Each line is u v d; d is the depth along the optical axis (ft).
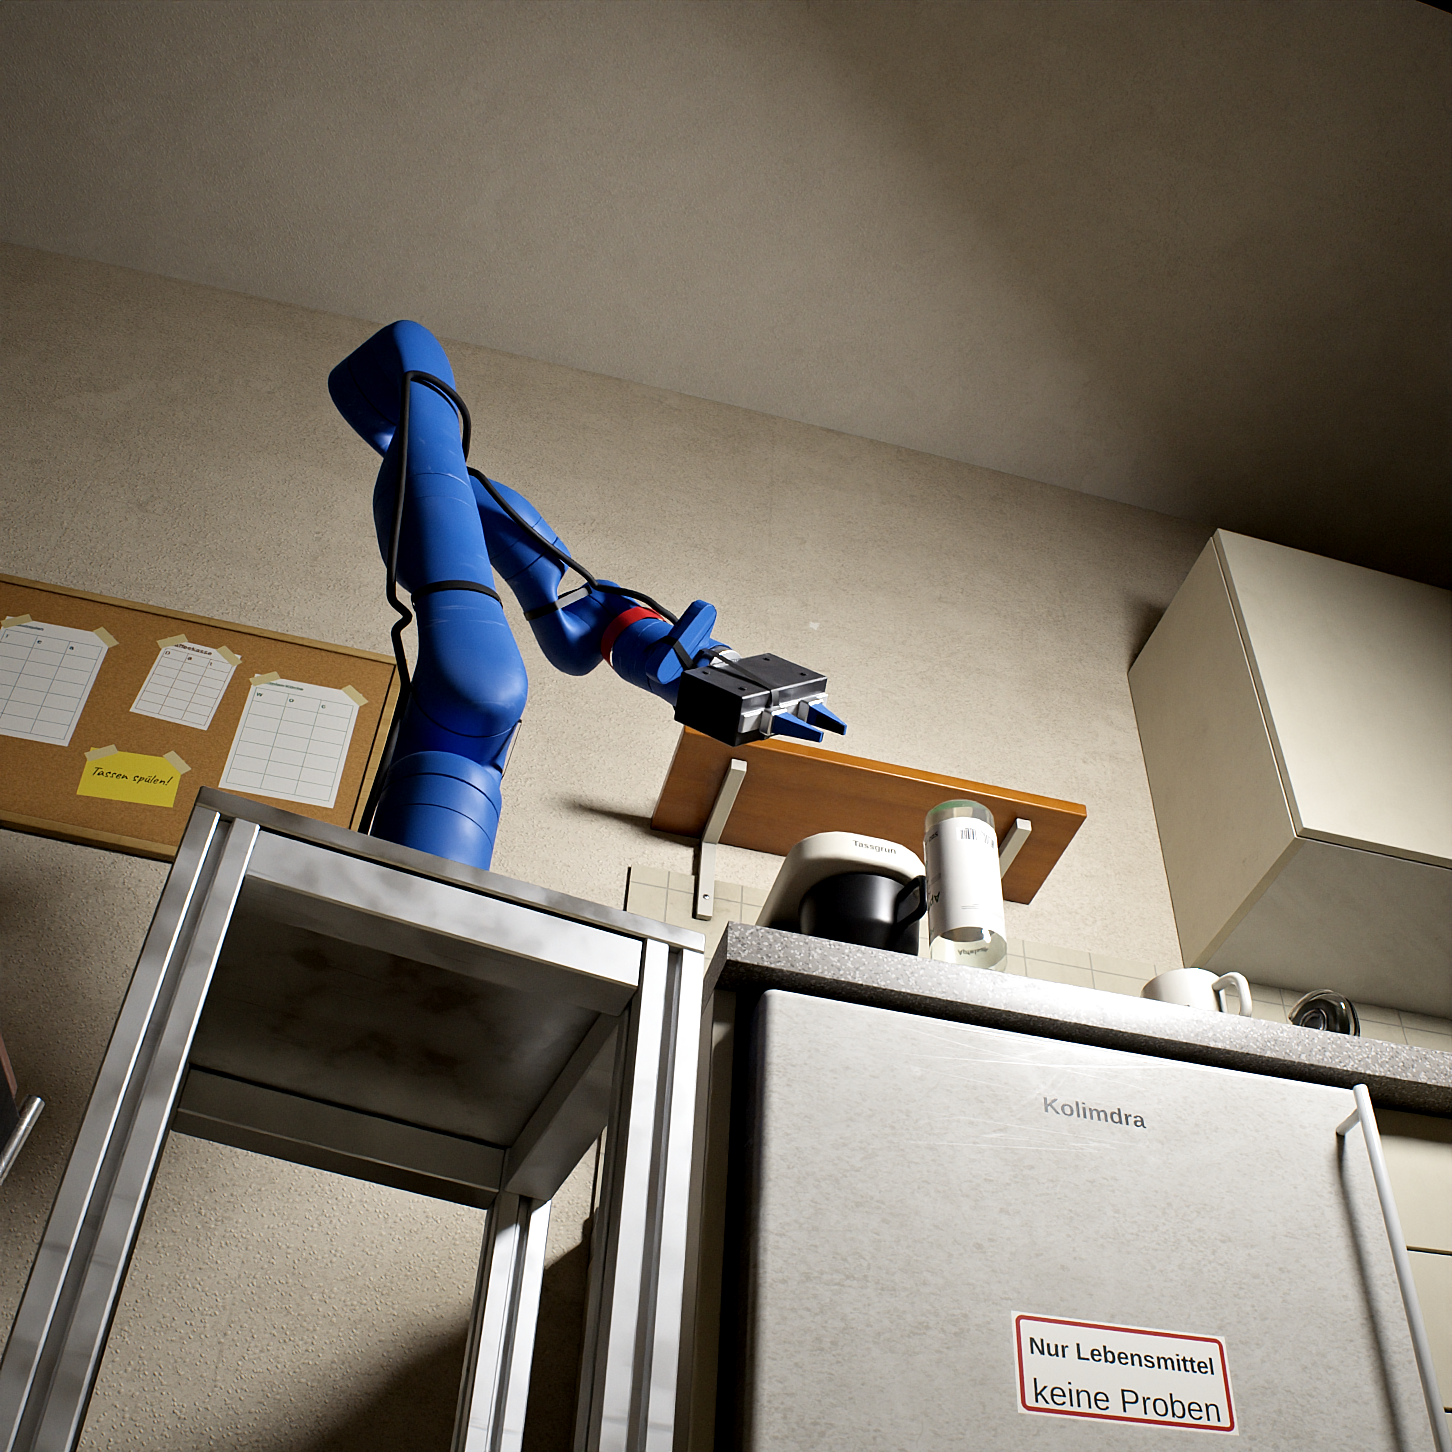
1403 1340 3.706
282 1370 4.871
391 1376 4.953
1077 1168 3.834
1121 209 8.287
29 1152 5.136
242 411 8.141
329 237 8.620
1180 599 8.010
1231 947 6.933
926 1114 3.835
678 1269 2.673
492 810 3.783
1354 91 7.709
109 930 5.818
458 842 3.616
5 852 5.925
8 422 7.624
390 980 3.288
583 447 8.667
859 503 8.968
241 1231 5.156
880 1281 3.488
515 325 8.998
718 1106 3.854
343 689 6.917
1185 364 8.968
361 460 8.107
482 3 7.626
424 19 7.694
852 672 7.936
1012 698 8.119
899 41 7.685
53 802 6.099
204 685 6.724
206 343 8.472
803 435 9.304
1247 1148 4.006
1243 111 7.836
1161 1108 4.028
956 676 8.125
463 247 8.642
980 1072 3.965
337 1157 3.617
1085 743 8.023
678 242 8.570
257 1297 5.015
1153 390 9.110
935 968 4.165
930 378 9.135
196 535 7.410
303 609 7.253
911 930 5.427
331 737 6.710
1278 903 6.694
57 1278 2.238
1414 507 9.610
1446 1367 3.831
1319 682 7.061
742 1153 3.870
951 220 8.394
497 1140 3.762
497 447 8.472
